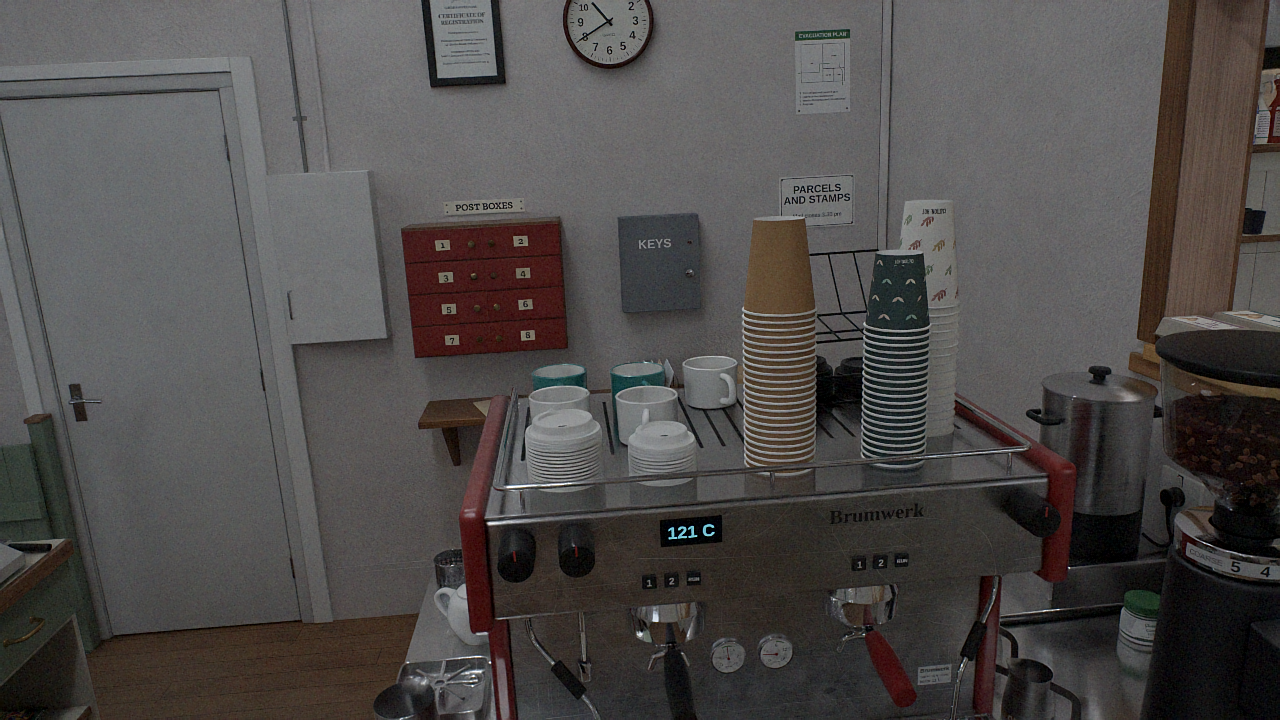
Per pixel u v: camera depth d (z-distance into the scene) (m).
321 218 2.994
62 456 3.195
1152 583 1.739
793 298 0.968
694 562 0.969
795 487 0.980
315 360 3.213
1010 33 2.302
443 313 3.015
